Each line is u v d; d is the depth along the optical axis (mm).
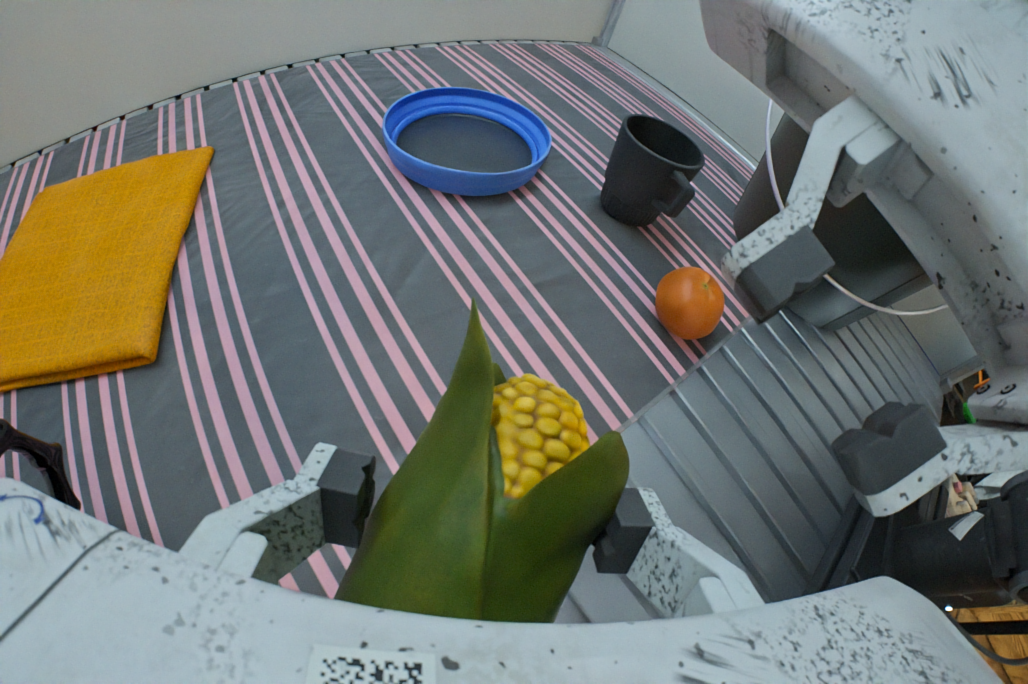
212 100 362
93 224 229
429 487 84
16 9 152
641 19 648
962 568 160
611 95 582
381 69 465
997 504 160
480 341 86
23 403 157
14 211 215
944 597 181
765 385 339
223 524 52
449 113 426
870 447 53
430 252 317
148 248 234
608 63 676
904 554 210
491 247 335
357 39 470
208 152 302
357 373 251
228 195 296
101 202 239
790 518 273
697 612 64
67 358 171
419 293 294
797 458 306
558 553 80
